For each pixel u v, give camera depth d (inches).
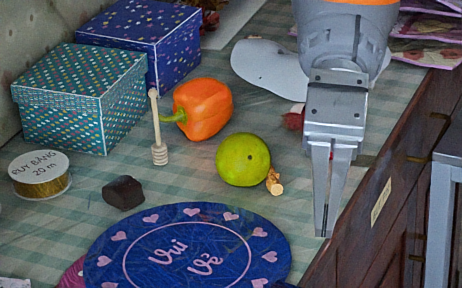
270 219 49.45
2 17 54.56
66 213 50.77
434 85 64.75
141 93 57.86
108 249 47.21
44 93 54.31
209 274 45.21
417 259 66.55
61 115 54.87
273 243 46.97
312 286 46.23
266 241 47.11
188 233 47.90
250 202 50.76
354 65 45.75
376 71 46.72
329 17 46.03
